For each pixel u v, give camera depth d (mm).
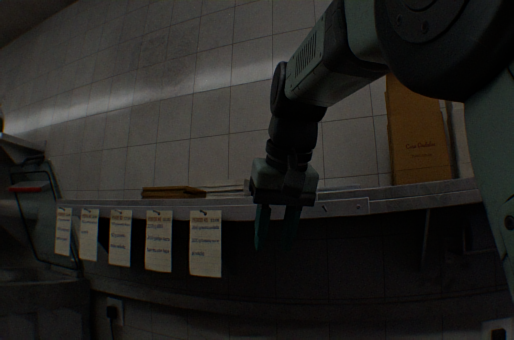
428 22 108
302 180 365
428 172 618
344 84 294
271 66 985
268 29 1025
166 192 721
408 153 640
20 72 1536
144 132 1074
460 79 97
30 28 1625
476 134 96
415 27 116
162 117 1065
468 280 673
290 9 1021
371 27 177
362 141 843
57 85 1342
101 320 939
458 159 615
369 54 191
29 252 1140
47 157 1235
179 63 1104
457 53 96
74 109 1244
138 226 985
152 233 650
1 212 983
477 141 96
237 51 1039
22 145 1124
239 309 799
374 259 757
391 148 686
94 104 1204
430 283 700
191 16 1150
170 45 1143
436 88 109
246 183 689
